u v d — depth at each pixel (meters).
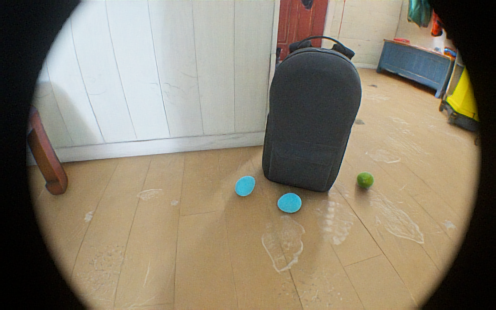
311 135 0.592
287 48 2.530
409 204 0.664
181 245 0.518
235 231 0.563
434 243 0.527
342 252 0.518
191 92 0.748
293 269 0.479
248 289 0.436
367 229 0.579
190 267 0.471
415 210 0.640
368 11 2.435
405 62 2.233
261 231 0.567
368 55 2.802
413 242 0.536
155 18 0.588
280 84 0.548
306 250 0.523
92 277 0.417
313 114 0.562
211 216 0.602
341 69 0.494
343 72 0.495
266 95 0.821
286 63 0.535
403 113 1.413
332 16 2.385
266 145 0.667
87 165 0.763
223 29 0.653
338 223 0.597
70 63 0.586
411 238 0.548
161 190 0.679
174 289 0.425
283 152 0.617
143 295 0.405
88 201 0.611
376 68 2.940
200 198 0.659
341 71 0.494
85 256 0.458
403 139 1.068
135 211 0.598
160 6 0.572
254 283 0.448
